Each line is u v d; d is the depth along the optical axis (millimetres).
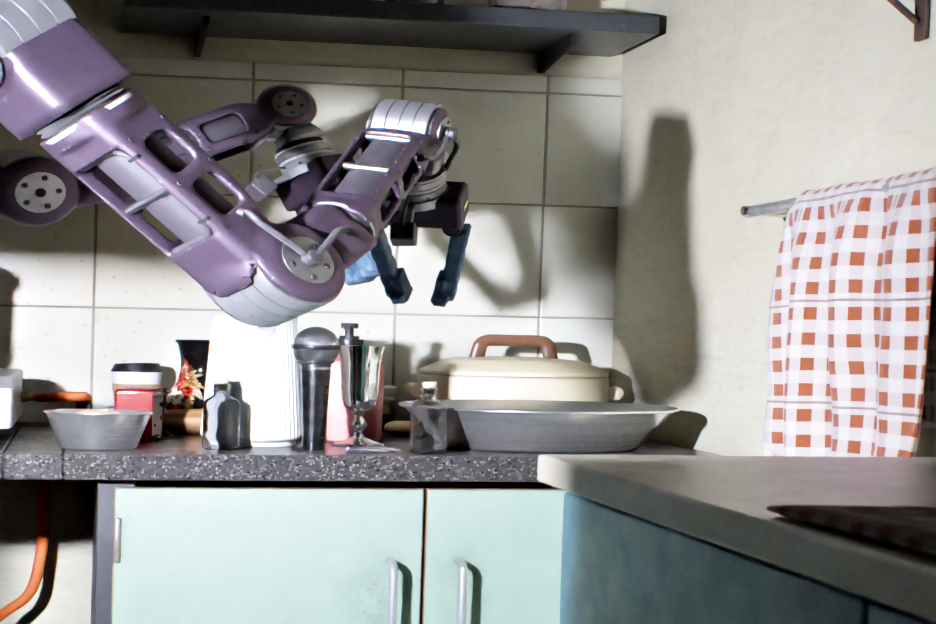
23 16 1509
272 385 2189
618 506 1022
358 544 2111
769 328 1906
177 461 2055
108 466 2041
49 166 2017
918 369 1573
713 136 2333
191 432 2403
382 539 2116
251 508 2086
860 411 1688
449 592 2134
